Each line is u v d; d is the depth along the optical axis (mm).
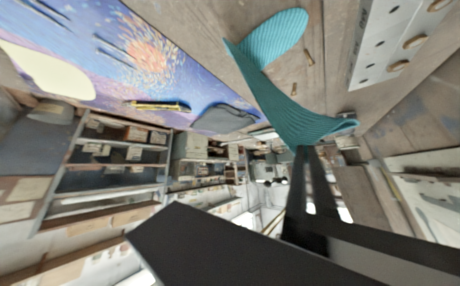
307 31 173
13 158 1322
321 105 385
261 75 153
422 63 235
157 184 1904
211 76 250
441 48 205
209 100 336
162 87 278
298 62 224
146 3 139
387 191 828
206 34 173
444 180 287
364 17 144
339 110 424
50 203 1398
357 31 166
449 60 260
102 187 1622
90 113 1546
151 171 2309
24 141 1399
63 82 252
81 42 177
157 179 2350
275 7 146
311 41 187
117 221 1520
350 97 345
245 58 145
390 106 406
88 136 1802
